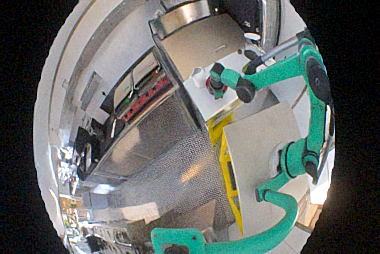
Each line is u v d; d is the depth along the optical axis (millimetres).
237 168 321
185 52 569
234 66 490
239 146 340
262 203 239
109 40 493
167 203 1368
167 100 860
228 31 511
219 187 1193
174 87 745
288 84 697
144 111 787
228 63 512
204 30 534
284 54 514
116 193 1805
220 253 51
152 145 1295
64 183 1480
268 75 130
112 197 1826
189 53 567
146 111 786
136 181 1685
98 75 648
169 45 574
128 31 544
